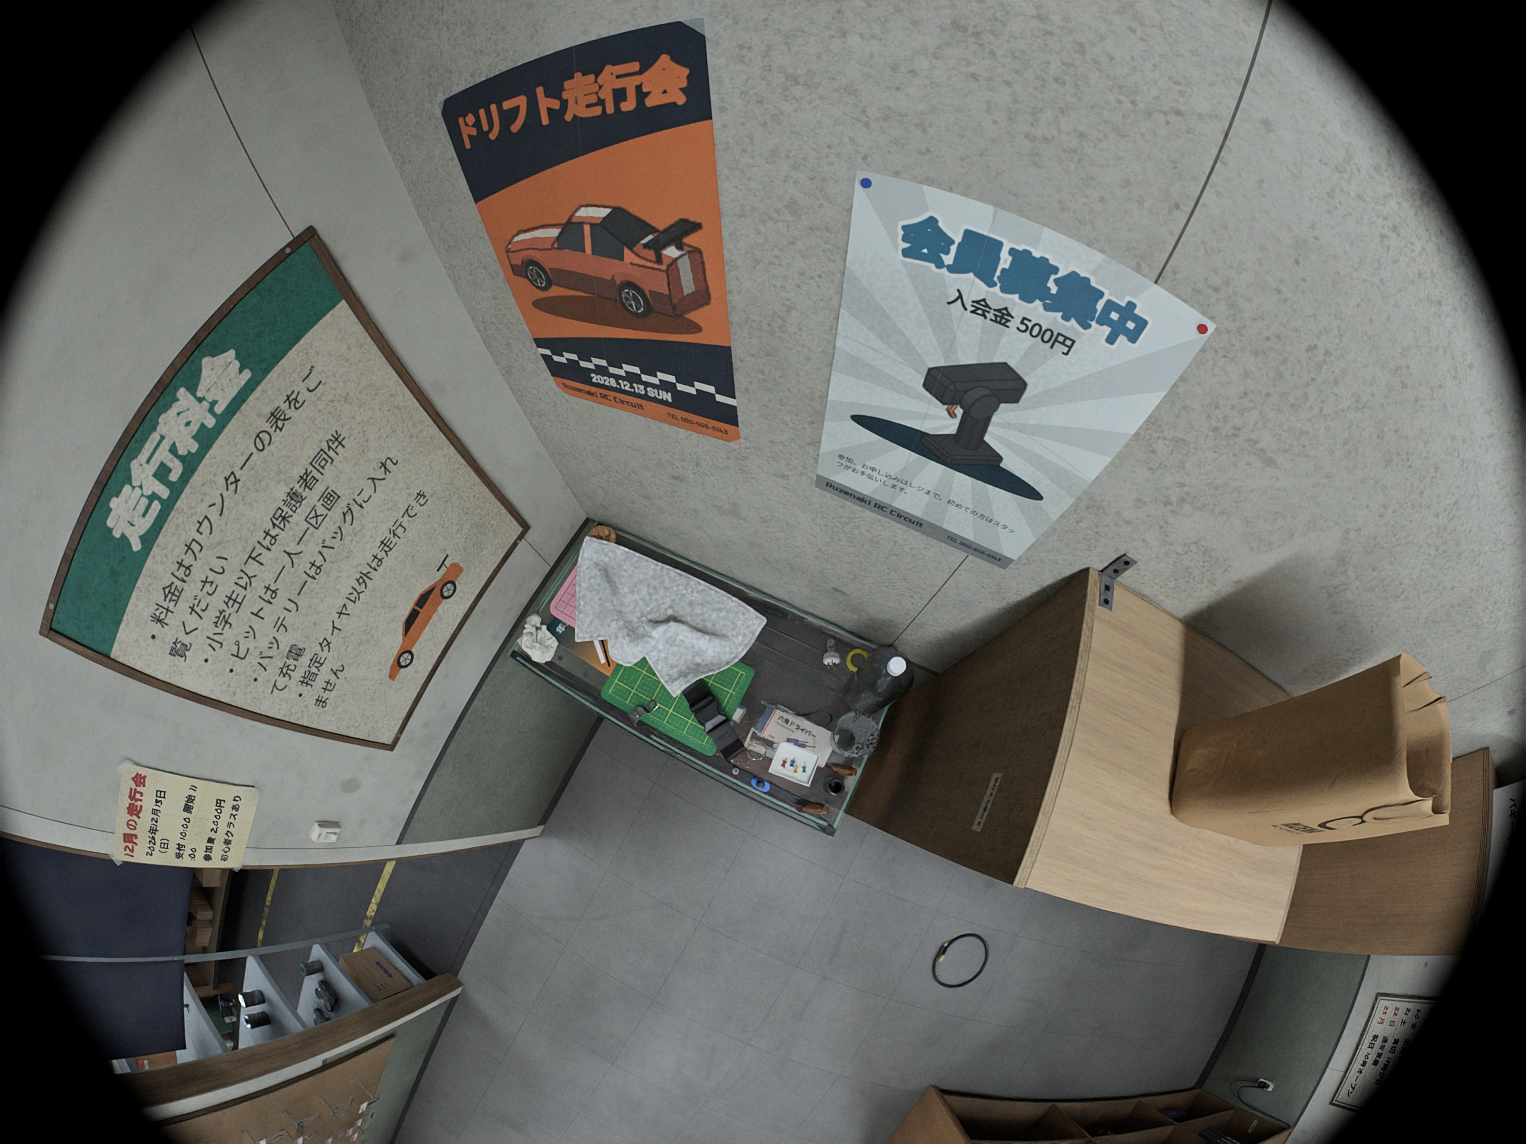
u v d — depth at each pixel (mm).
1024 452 383
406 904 1474
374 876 1517
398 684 744
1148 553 383
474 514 801
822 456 548
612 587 1050
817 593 925
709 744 914
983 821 448
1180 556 354
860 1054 1208
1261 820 203
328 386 409
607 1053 1226
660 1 128
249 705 412
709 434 617
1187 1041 831
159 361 155
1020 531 477
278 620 449
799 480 620
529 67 186
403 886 1513
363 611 615
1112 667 401
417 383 560
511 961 1402
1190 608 397
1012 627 645
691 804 1716
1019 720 488
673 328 459
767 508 728
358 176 269
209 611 324
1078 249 199
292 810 516
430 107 222
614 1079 1162
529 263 434
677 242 350
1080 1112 781
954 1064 1127
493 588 953
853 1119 1040
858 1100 1091
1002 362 317
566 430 805
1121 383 263
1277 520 234
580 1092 1112
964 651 824
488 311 556
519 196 339
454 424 671
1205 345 188
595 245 384
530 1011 1297
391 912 1445
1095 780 354
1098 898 302
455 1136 840
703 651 994
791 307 376
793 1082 1161
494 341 626
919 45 125
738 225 314
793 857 1611
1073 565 473
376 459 542
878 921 1476
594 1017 1307
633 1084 1154
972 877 1517
